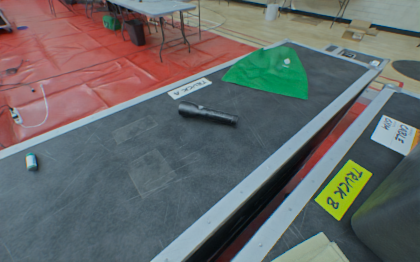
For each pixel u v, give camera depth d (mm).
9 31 3797
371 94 2071
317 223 311
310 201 338
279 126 470
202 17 4811
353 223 274
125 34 3788
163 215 310
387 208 221
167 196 334
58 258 265
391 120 503
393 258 230
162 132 452
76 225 298
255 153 406
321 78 651
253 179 358
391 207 216
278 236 295
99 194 336
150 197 332
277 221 311
